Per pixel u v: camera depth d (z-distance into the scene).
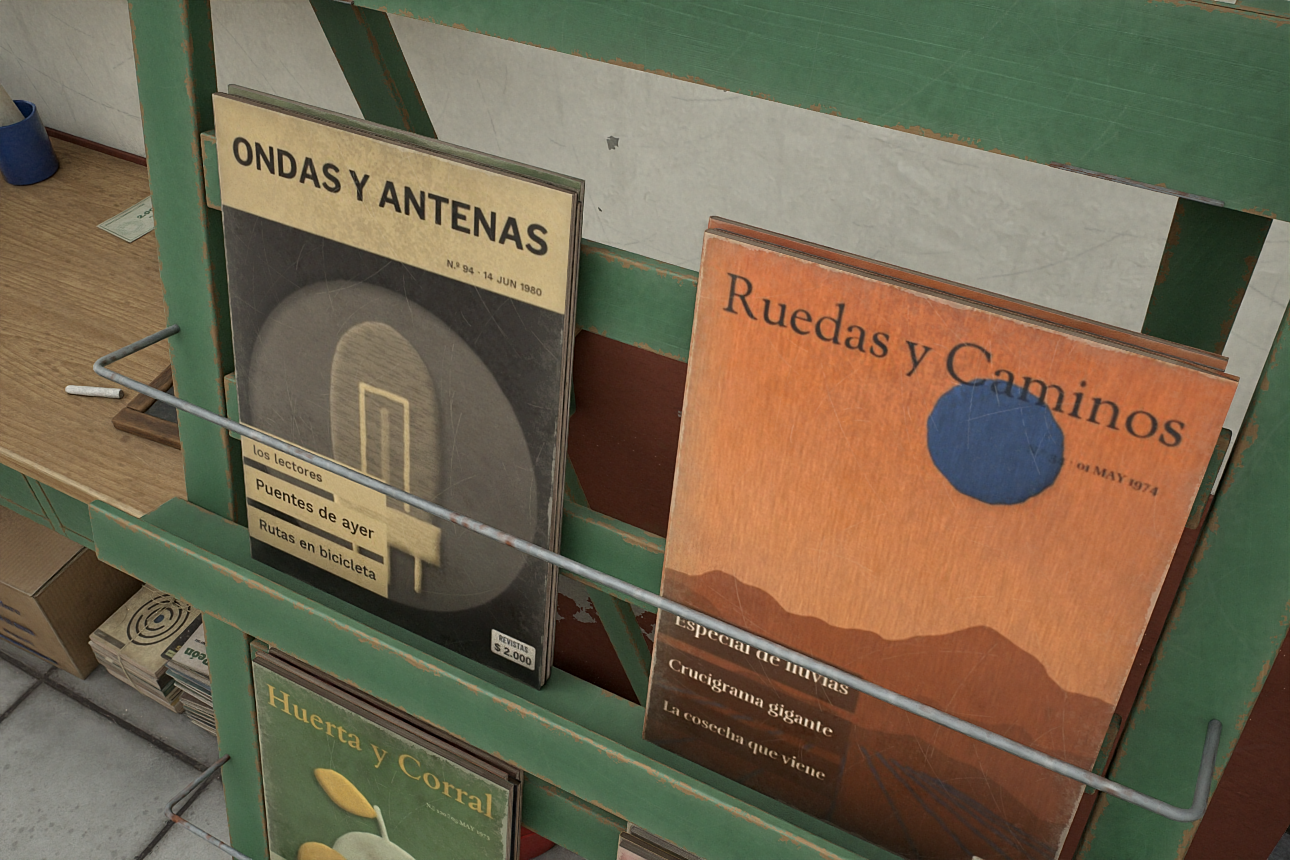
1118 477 0.458
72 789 1.971
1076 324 0.458
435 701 0.640
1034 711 0.518
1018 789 0.538
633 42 0.522
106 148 1.696
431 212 0.564
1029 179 1.046
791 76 0.495
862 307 0.480
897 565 0.521
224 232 0.635
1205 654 0.493
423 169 0.556
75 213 1.598
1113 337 0.453
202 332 0.709
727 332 0.514
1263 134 0.422
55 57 1.630
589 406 1.529
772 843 0.563
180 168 0.661
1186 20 0.419
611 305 0.562
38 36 1.619
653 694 0.622
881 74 0.477
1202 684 0.499
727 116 1.158
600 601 1.292
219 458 0.751
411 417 0.625
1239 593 0.475
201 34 0.627
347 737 0.765
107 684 2.116
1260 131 0.422
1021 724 0.523
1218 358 0.441
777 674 0.577
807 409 0.510
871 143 1.100
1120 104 0.440
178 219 0.679
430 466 0.633
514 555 0.630
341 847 0.822
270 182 0.605
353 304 0.612
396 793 0.765
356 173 0.576
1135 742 0.525
